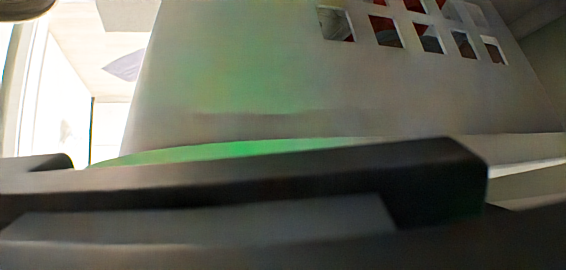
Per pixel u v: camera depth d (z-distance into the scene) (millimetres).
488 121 178
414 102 165
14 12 1016
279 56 153
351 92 156
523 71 216
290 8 168
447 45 196
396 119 157
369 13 187
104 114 2793
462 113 173
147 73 173
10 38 1386
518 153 151
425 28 373
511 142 151
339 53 164
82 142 2476
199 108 141
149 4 360
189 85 148
